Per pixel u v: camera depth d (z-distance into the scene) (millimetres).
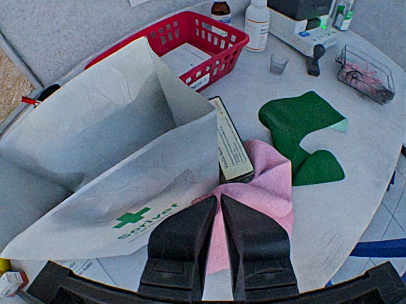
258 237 64
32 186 123
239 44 295
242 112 324
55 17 221
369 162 259
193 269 59
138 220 144
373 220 932
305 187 255
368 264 796
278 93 340
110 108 148
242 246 62
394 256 272
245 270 57
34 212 108
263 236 64
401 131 279
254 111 323
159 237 66
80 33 283
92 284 51
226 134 204
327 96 331
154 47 396
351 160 265
